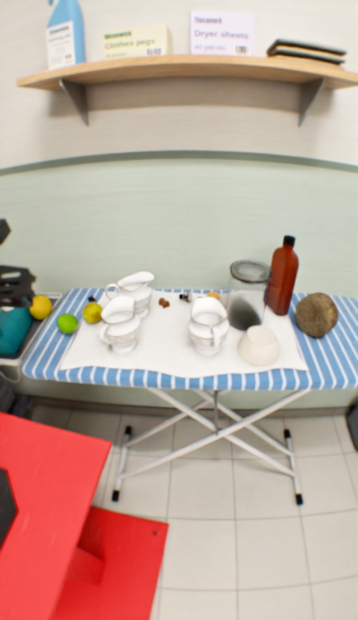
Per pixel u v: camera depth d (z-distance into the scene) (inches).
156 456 51.76
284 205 31.96
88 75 19.89
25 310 28.93
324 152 27.59
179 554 37.21
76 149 28.88
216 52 18.45
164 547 37.82
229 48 18.19
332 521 39.60
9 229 16.62
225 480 47.64
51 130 27.39
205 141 28.13
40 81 18.84
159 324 29.04
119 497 44.93
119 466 48.85
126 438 53.69
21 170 30.19
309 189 30.45
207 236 35.11
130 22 20.32
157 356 25.39
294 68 17.51
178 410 57.55
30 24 19.58
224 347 26.25
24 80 18.39
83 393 56.63
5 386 47.54
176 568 35.38
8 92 24.20
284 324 28.80
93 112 26.32
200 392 38.16
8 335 25.08
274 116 25.85
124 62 17.98
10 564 11.73
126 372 23.89
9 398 48.68
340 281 37.69
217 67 19.36
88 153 29.20
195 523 41.41
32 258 37.92
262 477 47.72
